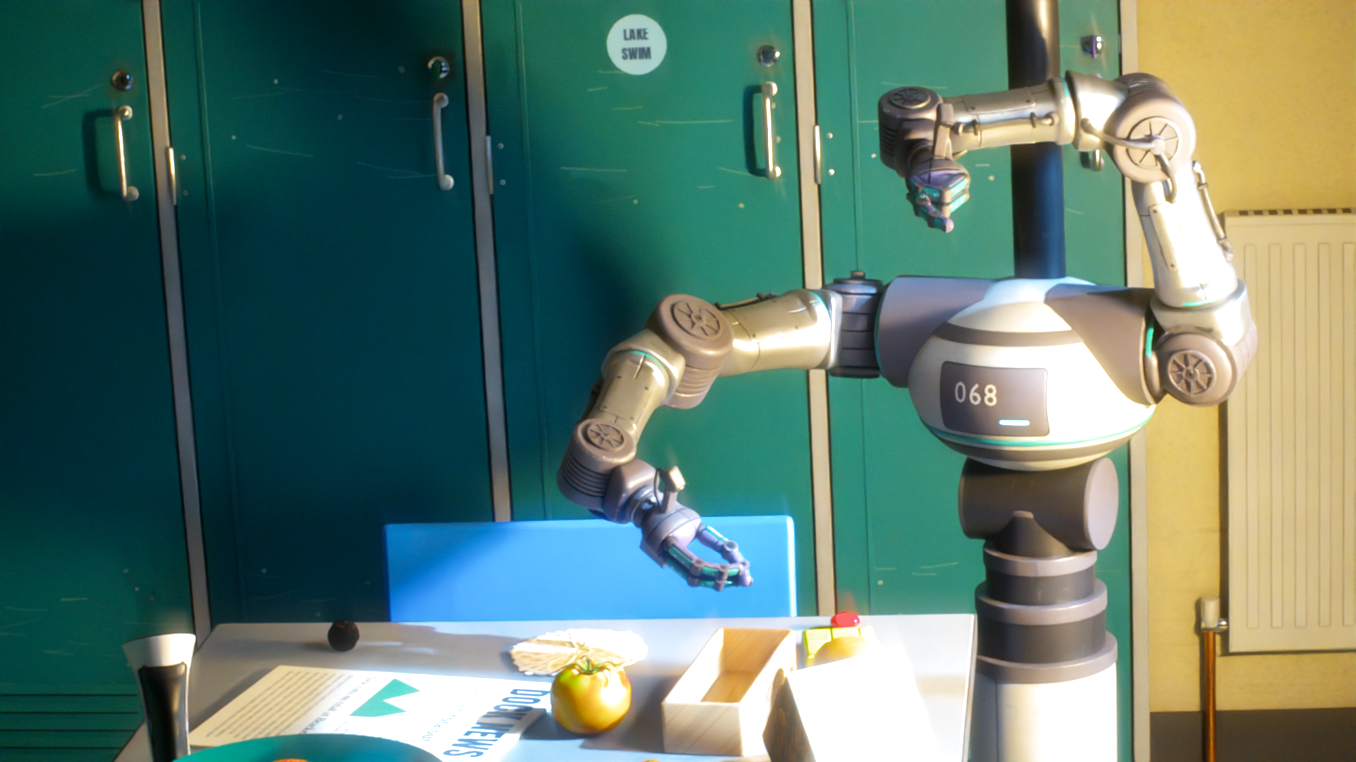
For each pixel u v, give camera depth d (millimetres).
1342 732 4629
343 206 4096
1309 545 4531
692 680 2834
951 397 3230
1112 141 3057
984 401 3208
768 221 4044
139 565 4236
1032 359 3198
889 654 2649
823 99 4002
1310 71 4428
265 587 4225
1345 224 4421
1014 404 3197
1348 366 4463
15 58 4095
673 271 4071
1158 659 4644
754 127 4019
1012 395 3196
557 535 3209
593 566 3209
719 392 4101
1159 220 3121
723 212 4047
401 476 4170
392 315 4122
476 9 4020
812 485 4563
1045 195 3270
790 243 4048
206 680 3005
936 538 4116
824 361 3320
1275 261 4440
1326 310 4448
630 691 2924
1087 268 4016
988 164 3999
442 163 4032
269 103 4075
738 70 4004
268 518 4202
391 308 4120
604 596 3210
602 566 3208
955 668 2939
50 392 4194
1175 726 4652
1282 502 4519
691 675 2830
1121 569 4101
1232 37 4428
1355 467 4498
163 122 4094
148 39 4071
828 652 2820
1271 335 4464
